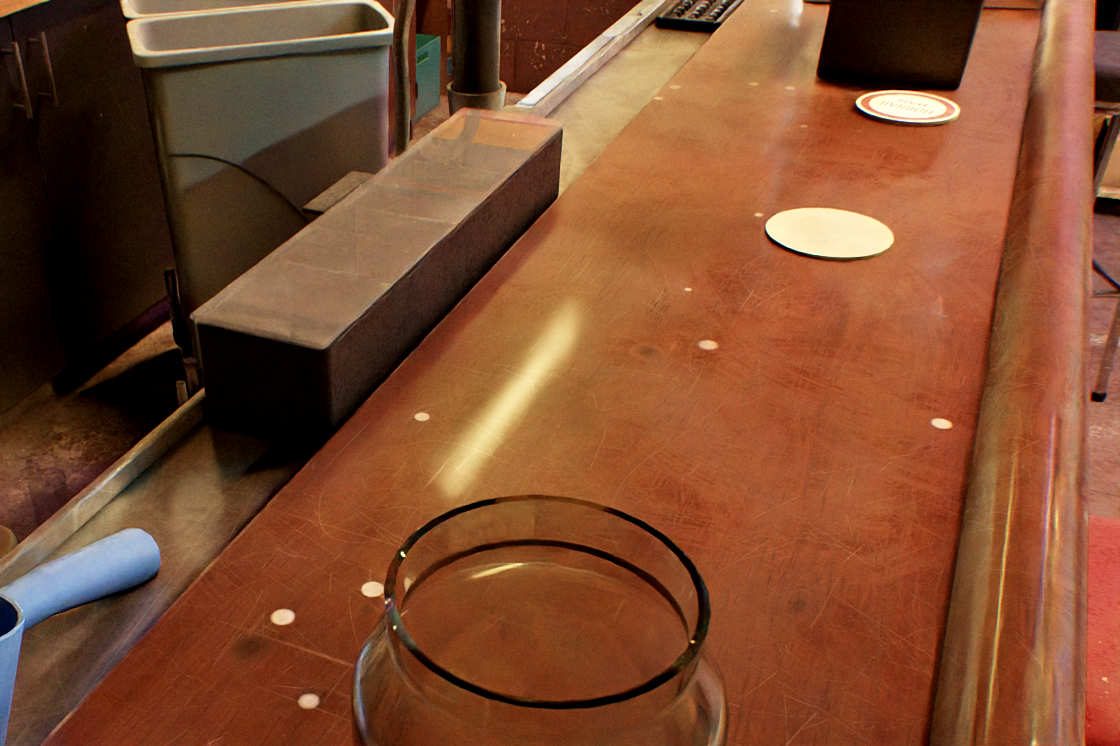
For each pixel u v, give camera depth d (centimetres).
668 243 87.3
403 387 71.4
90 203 265.7
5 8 224.6
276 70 211.7
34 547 61.5
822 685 50.0
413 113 410.1
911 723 48.1
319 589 56.2
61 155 252.9
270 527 60.4
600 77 129.6
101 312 279.6
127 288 286.4
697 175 98.3
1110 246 329.4
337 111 219.3
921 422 66.5
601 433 66.6
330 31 233.1
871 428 66.1
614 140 105.9
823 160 100.2
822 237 86.7
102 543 58.5
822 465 63.3
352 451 65.9
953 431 65.6
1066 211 84.2
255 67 210.5
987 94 113.0
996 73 118.3
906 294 79.4
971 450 64.0
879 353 73.0
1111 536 107.5
